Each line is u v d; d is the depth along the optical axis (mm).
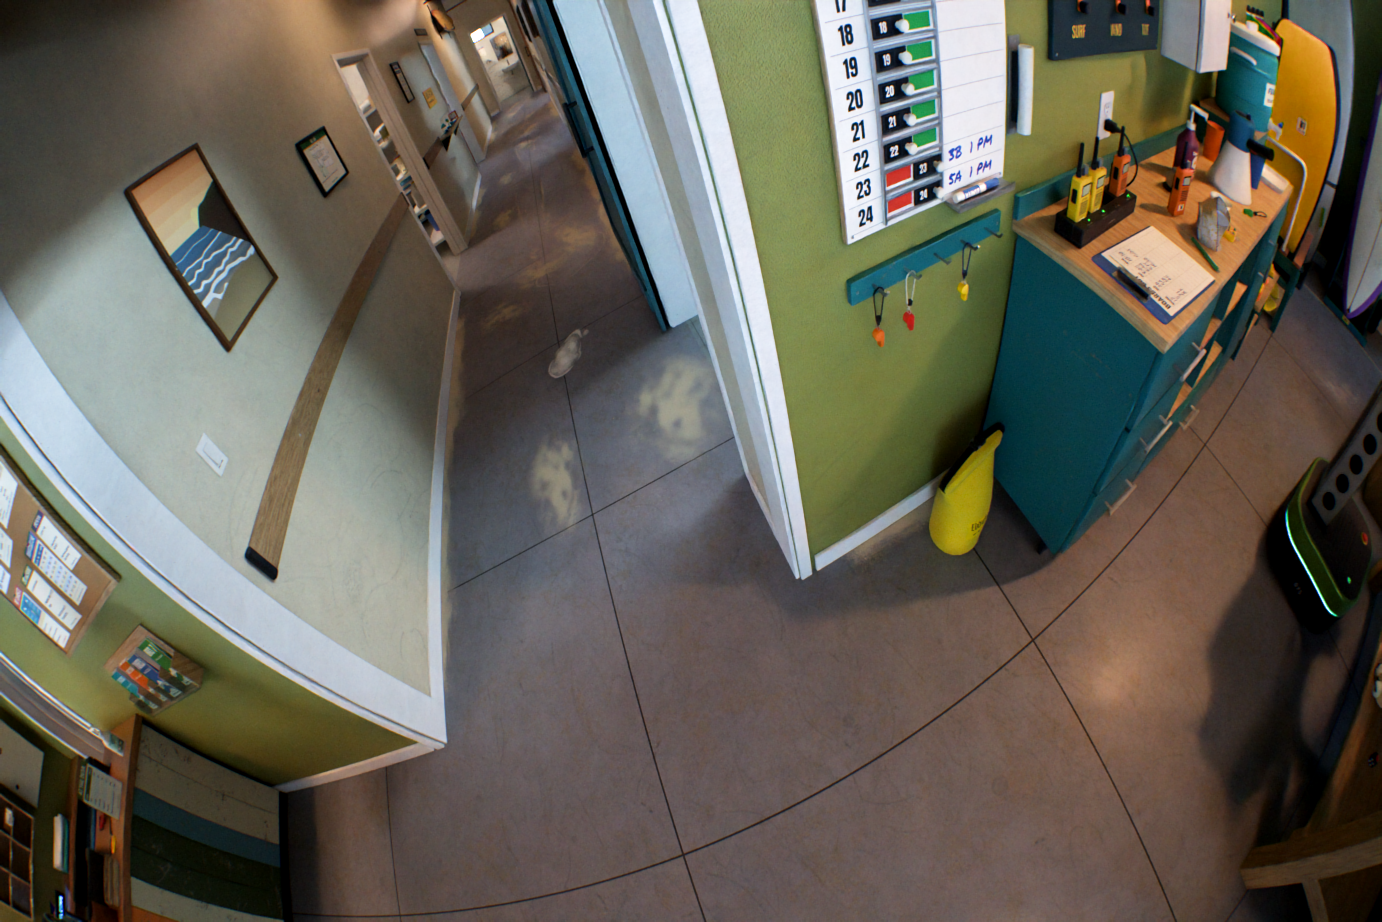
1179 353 691
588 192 4223
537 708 1536
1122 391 773
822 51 585
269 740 1186
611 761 1364
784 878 1027
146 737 843
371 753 1432
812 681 1346
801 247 805
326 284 1828
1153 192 836
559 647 1660
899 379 1121
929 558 1443
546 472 2205
